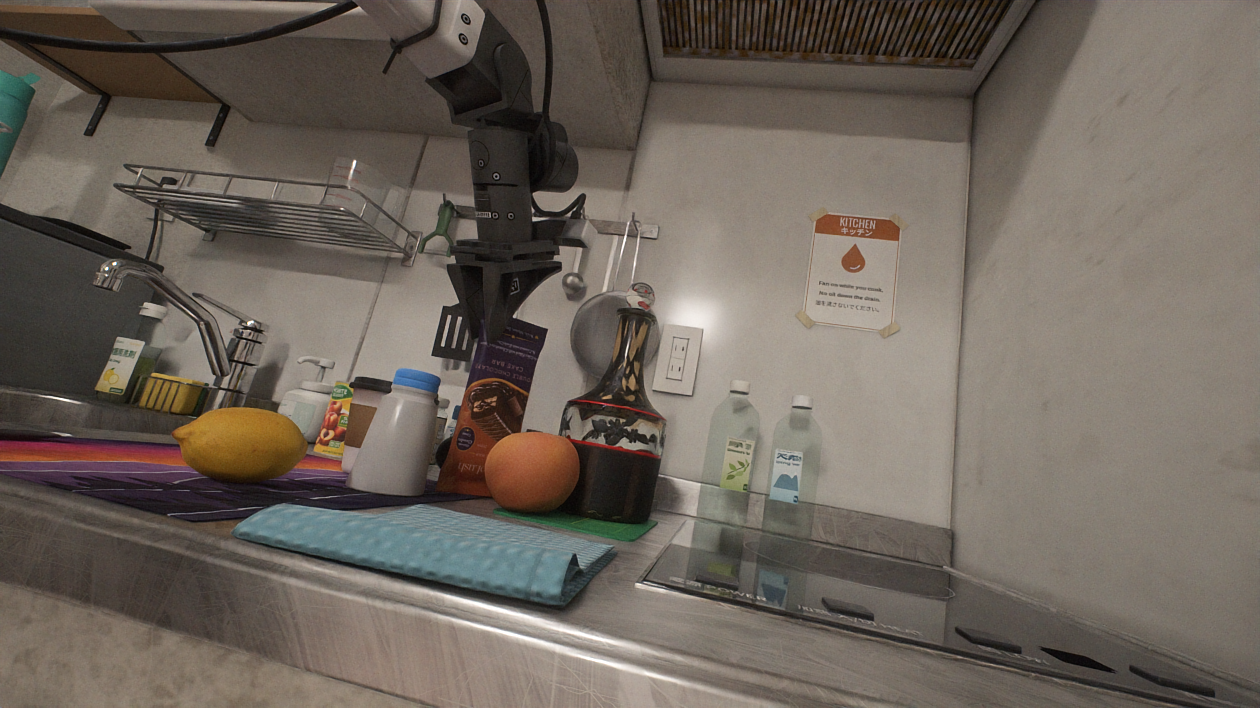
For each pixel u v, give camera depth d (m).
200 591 0.177
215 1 0.681
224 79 0.907
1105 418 0.435
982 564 0.592
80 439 0.382
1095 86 0.518
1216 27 0.383
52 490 0.227
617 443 0.476
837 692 0.153
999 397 0.611
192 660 0.182
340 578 0.180
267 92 0.922
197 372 0.901
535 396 0.806
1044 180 0.586
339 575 0.181
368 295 0.892
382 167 0.956
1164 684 0.236
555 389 0.804
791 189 0.833
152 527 0.195
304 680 0.175
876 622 0.253
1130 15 0.481
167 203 0.859
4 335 0.744
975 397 0.671
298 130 1.006
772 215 0.827
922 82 0.817
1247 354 0.322
